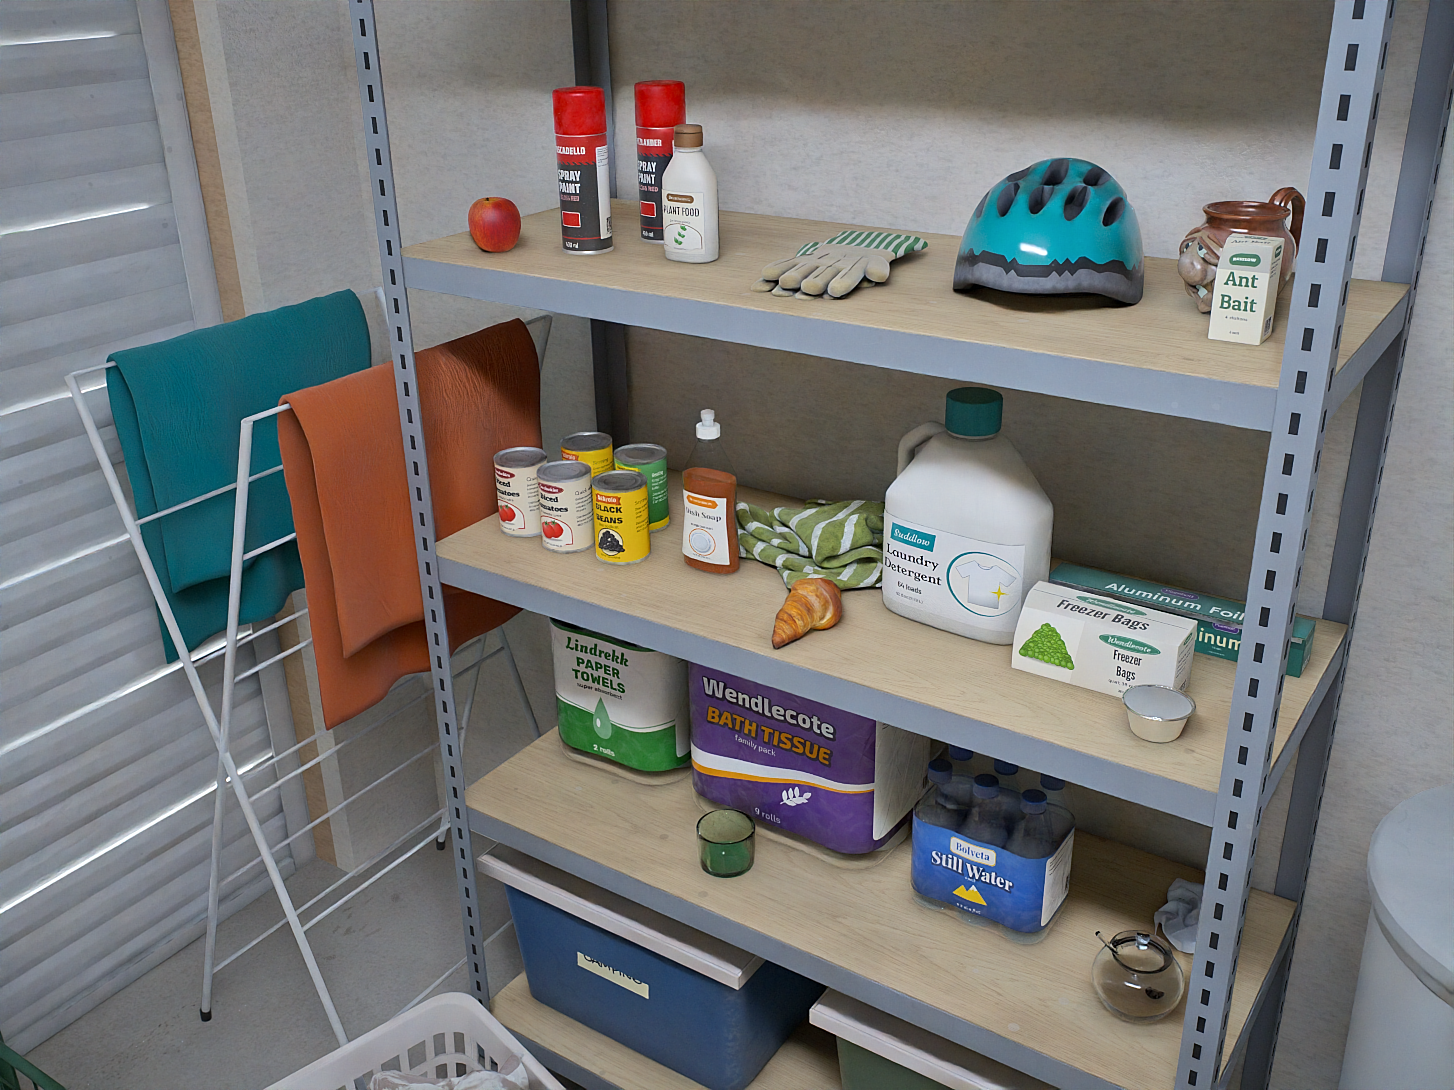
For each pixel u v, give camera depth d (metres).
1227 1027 1.657
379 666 2.061
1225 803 1.371
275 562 2.331
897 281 1.579
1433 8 1.419
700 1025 2.069
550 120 2.137
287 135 2.278
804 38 1.847
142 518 2.102
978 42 1.715
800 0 1.830
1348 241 1.127
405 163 2.345
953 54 1.739
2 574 2.187
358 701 2.036
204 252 2.324
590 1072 2.172
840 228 1.857
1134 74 1.624
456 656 2.744
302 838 2.802
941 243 1.758
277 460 2.235
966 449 1.607
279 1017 2.432
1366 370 1.362
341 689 2.006
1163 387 1.260
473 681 2.602
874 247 1.640
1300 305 1.166
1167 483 1.779
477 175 2.263
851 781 1.878
